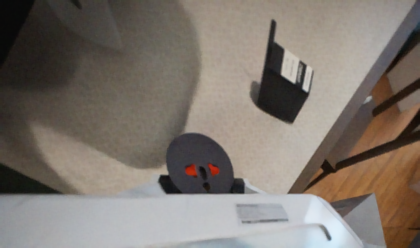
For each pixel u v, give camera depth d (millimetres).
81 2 66
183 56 124
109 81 115
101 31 86
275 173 180
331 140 193
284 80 120
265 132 163
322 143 190
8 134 106
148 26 113
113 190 134
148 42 116
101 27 84
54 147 115
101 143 123
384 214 1323
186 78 129
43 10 97
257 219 62
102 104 117
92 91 113
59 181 121
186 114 136
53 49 102
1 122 104
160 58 120
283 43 145
